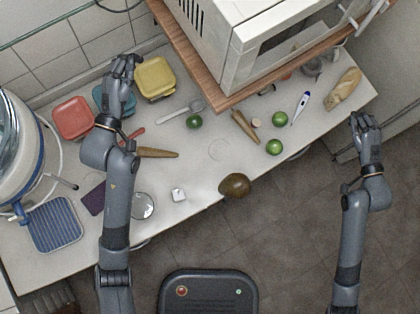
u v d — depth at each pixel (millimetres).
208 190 1074
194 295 1454
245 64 675
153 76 1130
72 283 1733
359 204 844
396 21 1049
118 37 1142
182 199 1042
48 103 1241
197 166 1109
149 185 1098
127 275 886
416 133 1870
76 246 1034
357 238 839
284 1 609
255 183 1877
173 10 871
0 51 924
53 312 1327
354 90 1155
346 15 768
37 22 918
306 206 1791
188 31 838
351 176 1825
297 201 1809
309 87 1178
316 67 1161
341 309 821
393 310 1468
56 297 1472
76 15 961
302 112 1145
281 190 1845
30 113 861
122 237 884
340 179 1827
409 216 1677
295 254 1690
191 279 1488
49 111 1229
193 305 1433
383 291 1526
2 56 947
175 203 1067
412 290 1496
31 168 807
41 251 1019
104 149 861
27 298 1222
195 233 1798
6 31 888
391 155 1840
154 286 1697
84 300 1689
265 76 825
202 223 1817
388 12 1068
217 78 798
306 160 1896
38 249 1031
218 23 645
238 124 1135
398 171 1795
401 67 1106
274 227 1765
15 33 910
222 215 1824
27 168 792
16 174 767
